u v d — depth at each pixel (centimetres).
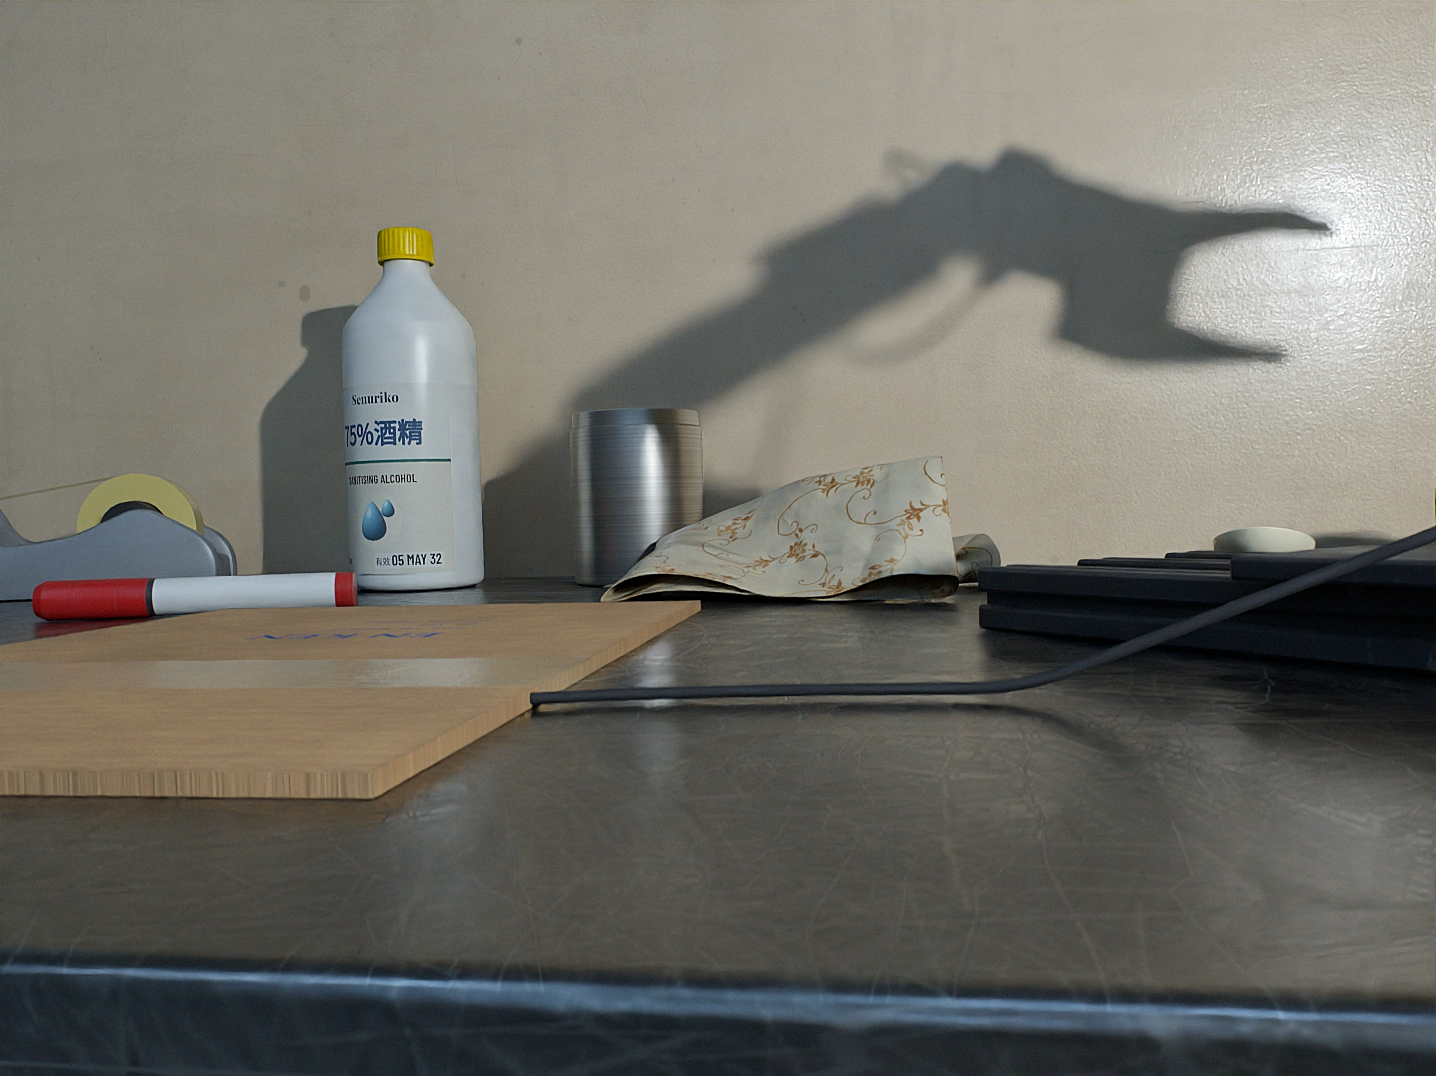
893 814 15.5
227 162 78.9
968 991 10.0
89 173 80.6
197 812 16.7
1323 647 27.1
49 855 14.7
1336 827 14.3
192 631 39.9
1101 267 70.4
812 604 47.7
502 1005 10.5
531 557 76.7
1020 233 71.0
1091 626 32.8
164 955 11.3
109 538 65.9
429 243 65.3
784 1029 10.0
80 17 80.2
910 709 23.2
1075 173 70.4
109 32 79.9
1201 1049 9.5
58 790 17.9
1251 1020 9.5
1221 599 29.3
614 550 61.8
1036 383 71.2
